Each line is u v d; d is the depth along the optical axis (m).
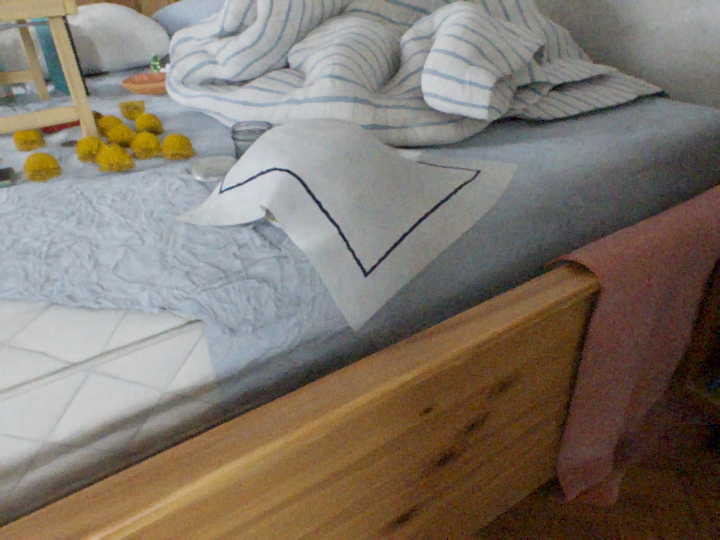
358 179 0.638
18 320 0.516
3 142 1.013
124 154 0.833
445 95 0.834
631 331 0.732
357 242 0.629
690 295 0.809
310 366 0.655
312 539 0.580
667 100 1.109
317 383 0.523
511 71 0.870
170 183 0.790
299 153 0.623
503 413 0.706
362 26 0.969
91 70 1.528
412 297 0.708
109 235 0.647
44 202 0.738
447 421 0.635
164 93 1.328
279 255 0.594
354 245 0.627
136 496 0.421
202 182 0.798
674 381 1.016
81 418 0.513
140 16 1.574
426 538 0.734
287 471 0.509
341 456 0.547
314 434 0.483
